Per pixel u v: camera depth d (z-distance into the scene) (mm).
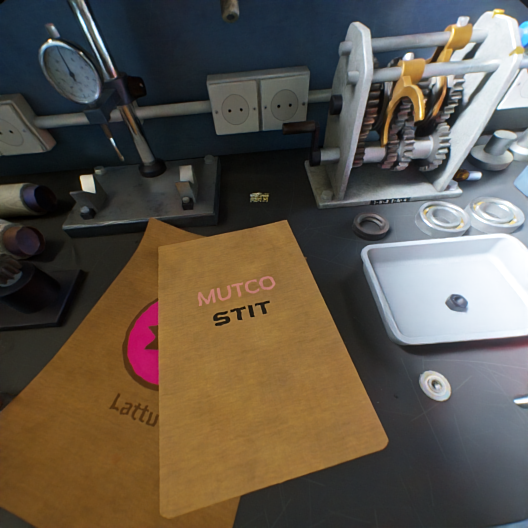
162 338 300
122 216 405
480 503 202
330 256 365
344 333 295
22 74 417
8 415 251
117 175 480
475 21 400
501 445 224
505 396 246
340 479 216
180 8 367
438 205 398
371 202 420
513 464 215
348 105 336
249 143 539
